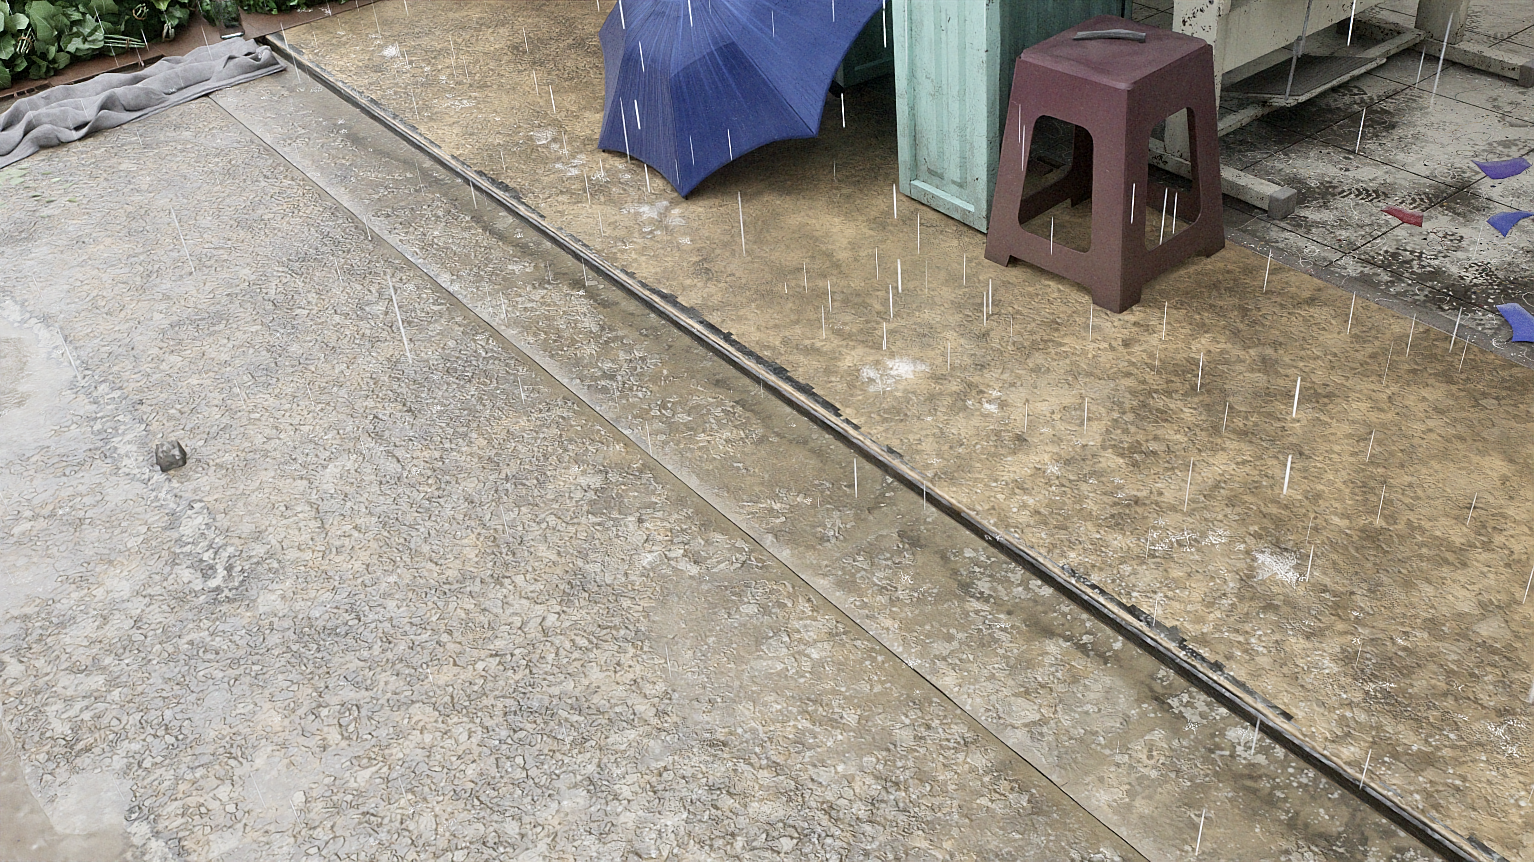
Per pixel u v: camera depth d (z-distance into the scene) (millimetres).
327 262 3474
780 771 2101
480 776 2142
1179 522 2436
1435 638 2176
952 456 2633
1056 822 1988
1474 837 1891
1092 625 2287
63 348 3251
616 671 2291
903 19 3175
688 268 3268
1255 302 2956
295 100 4303
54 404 3072
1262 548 2367
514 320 3177
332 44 4617
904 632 2302
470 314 3230
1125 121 2783
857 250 3268
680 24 3462
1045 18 3592
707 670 2277
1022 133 2983
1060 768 2057
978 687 2195
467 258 3422
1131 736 2100
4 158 4126
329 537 2623
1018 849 1958
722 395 2877
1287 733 2066
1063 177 3255
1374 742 2030
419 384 3006
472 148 3888
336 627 2428
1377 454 2534
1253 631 2220
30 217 3811
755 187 3561
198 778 2185
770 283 3184
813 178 3573
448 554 2554
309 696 2307
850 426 2733
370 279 3387
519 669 2310
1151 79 2791
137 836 2110
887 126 3776
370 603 2468
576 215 3523
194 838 2095
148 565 2605
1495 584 2256
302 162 3938
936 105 3221
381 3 4893
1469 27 3964
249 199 3788
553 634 2370
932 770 2079
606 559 2511
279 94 4350
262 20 4843
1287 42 3323
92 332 3291
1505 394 2640
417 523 2636
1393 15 4075
